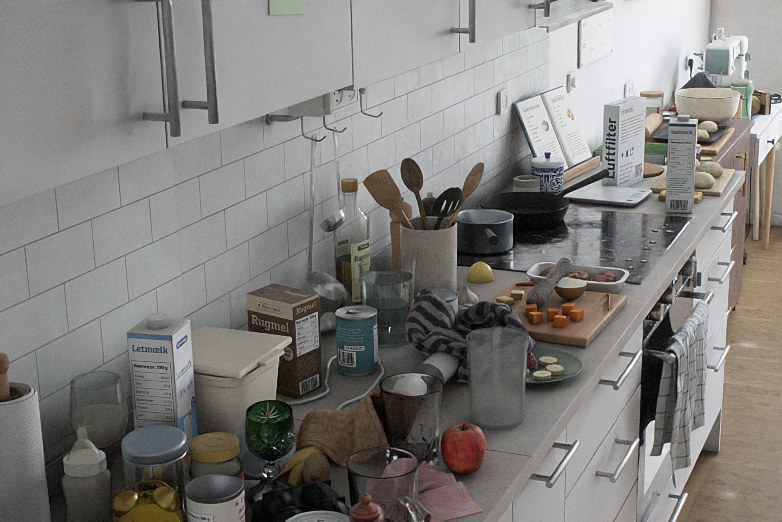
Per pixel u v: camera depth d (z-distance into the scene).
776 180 6.579
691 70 6.027
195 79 1.499
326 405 2.152
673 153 3.296
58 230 1.806
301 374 2.180
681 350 2.860
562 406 2.128
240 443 1.812
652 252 2.976
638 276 2.799
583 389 2.207
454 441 1.861
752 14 6.409
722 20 6.474
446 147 3.193
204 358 1.942
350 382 2.249
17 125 1.219
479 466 1.879
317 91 1.792
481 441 1.869
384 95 2.812
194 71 1.495
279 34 1.675
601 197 3.444
